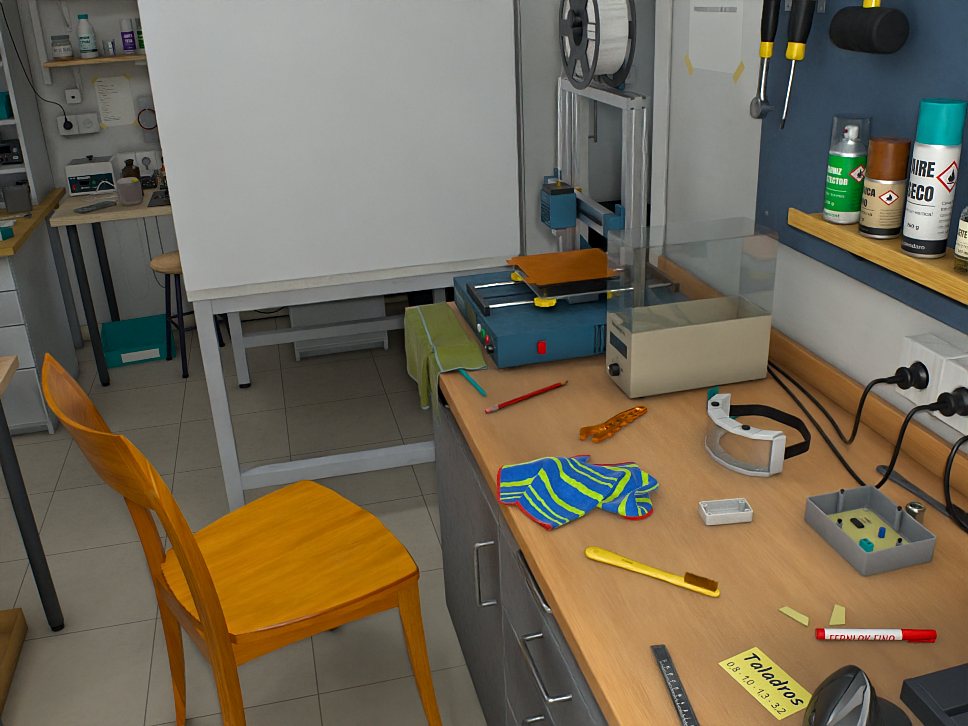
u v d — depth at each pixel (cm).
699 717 84.8
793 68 132.9
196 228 230.2
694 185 185.4
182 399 364.6
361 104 228.2
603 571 106.5
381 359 394.4
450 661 219.0
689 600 100.9
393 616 235.5
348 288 247.4
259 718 203.7
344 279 245.2
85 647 227.8
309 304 386.0
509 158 242.5
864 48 114.1
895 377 118.5
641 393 147.7
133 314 432.8
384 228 241.8
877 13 110.8
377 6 220.1
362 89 226.8
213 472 308.9
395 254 245.2
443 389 159.0
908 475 122.9
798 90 139.6
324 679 214.8
